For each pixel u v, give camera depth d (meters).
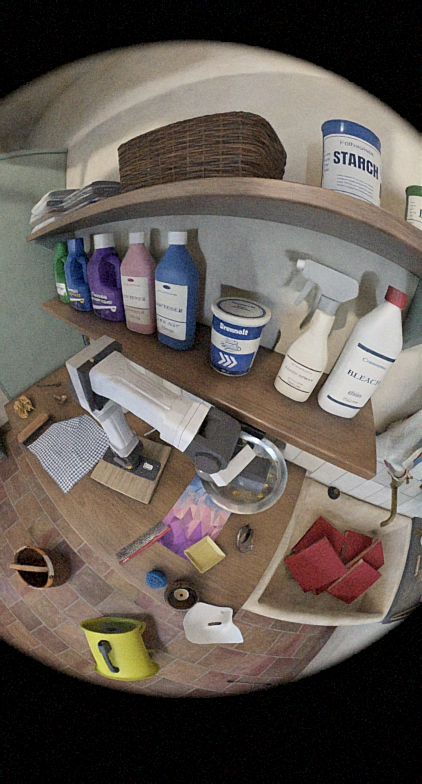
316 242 0.280
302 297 0.254
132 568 0.339
